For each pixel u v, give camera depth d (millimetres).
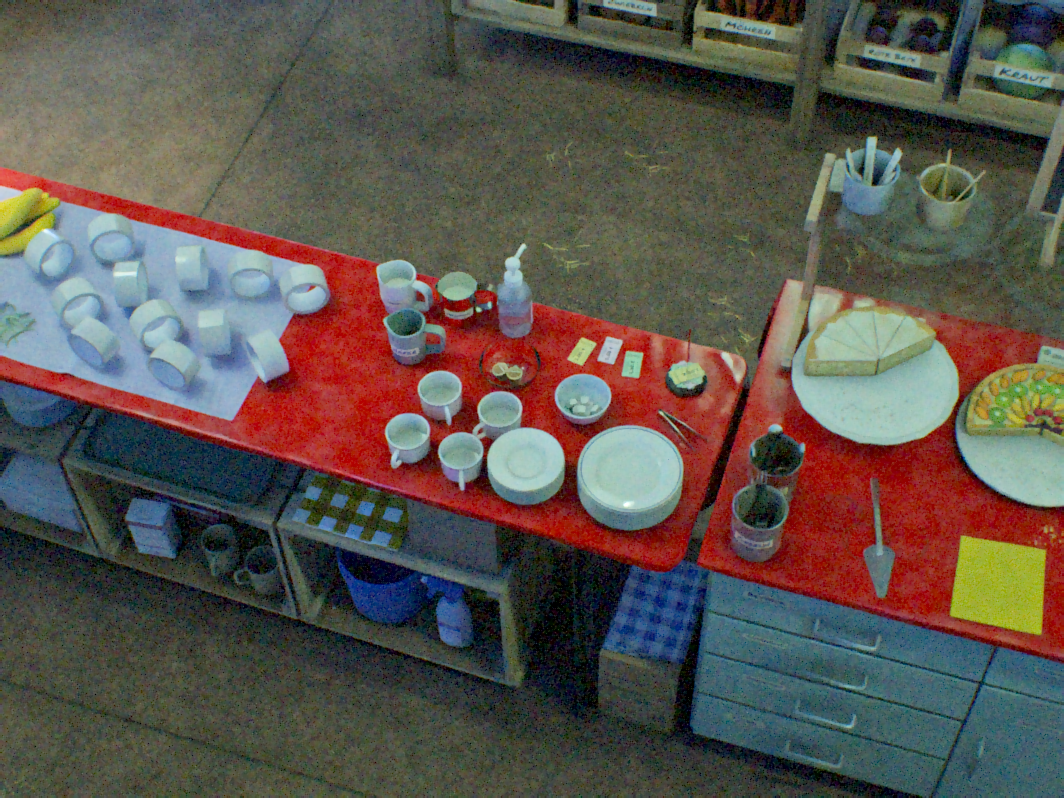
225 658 3693
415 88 4822
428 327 3176
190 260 3289
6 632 3745
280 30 4996
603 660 3387
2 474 3823
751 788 3475
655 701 3450
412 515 3244
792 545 2905
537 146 4663
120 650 3711
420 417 3073
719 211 4493
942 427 3053
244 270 3272
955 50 4572
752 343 4209
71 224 3483
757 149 4634
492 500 3032
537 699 3614
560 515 3009
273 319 3309
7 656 3707
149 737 3578
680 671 3353
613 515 2937
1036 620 2797
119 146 4706
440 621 3567
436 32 4727
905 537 2909
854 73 4465
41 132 4750
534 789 3485
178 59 4927
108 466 3447
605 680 3454
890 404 2980
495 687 3634
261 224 4505
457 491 3046
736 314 4269
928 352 3051
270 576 3666
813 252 3109
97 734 3585
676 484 2949
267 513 3402
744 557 2881
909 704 3074
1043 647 2769
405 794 3485
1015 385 3027
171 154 4680
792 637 3018
